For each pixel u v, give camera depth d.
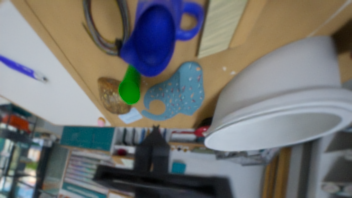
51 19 0.230
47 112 0.722
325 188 0.760
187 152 1.830
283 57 0.192
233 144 0.354
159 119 0.521
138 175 0.091
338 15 0.157
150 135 0.116
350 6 0.148
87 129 2.196
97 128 2.101
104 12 0.203
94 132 2.116
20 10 0.226
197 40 0.215
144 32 0.204
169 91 0.348
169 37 0.201
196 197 0.068
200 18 0.153
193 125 0.513
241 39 0.175
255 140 0.314
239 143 0.344
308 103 0.158
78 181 2.568
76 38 0.256
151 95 0.381
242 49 0.214
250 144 0.323
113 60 0.289
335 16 0.158
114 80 0.342
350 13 0.153
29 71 0.373
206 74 0.275
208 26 0.172
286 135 0.257
